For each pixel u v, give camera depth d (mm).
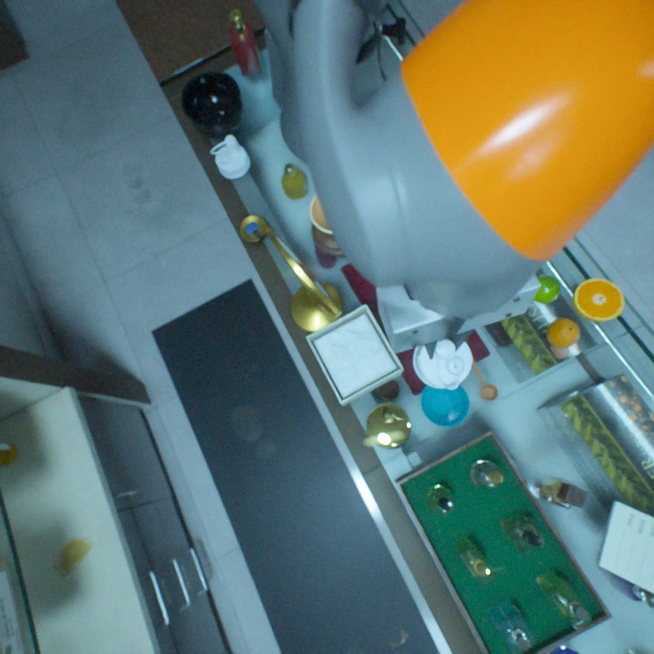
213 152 933
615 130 186
